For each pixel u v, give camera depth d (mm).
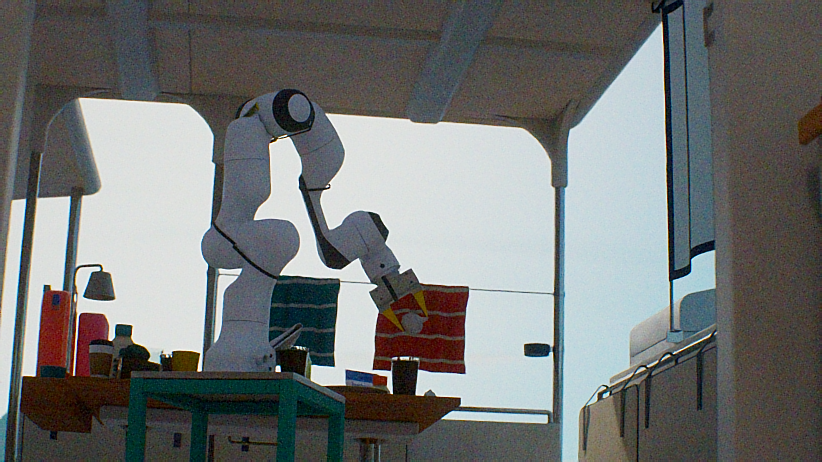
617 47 4657
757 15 1817
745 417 1685
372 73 4984
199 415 3367
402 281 3530
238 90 5196
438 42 4608
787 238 1748
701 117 3745
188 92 5230
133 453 2987
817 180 1773
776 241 1745
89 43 4753
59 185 6544
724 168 1777
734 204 1748
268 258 3178
